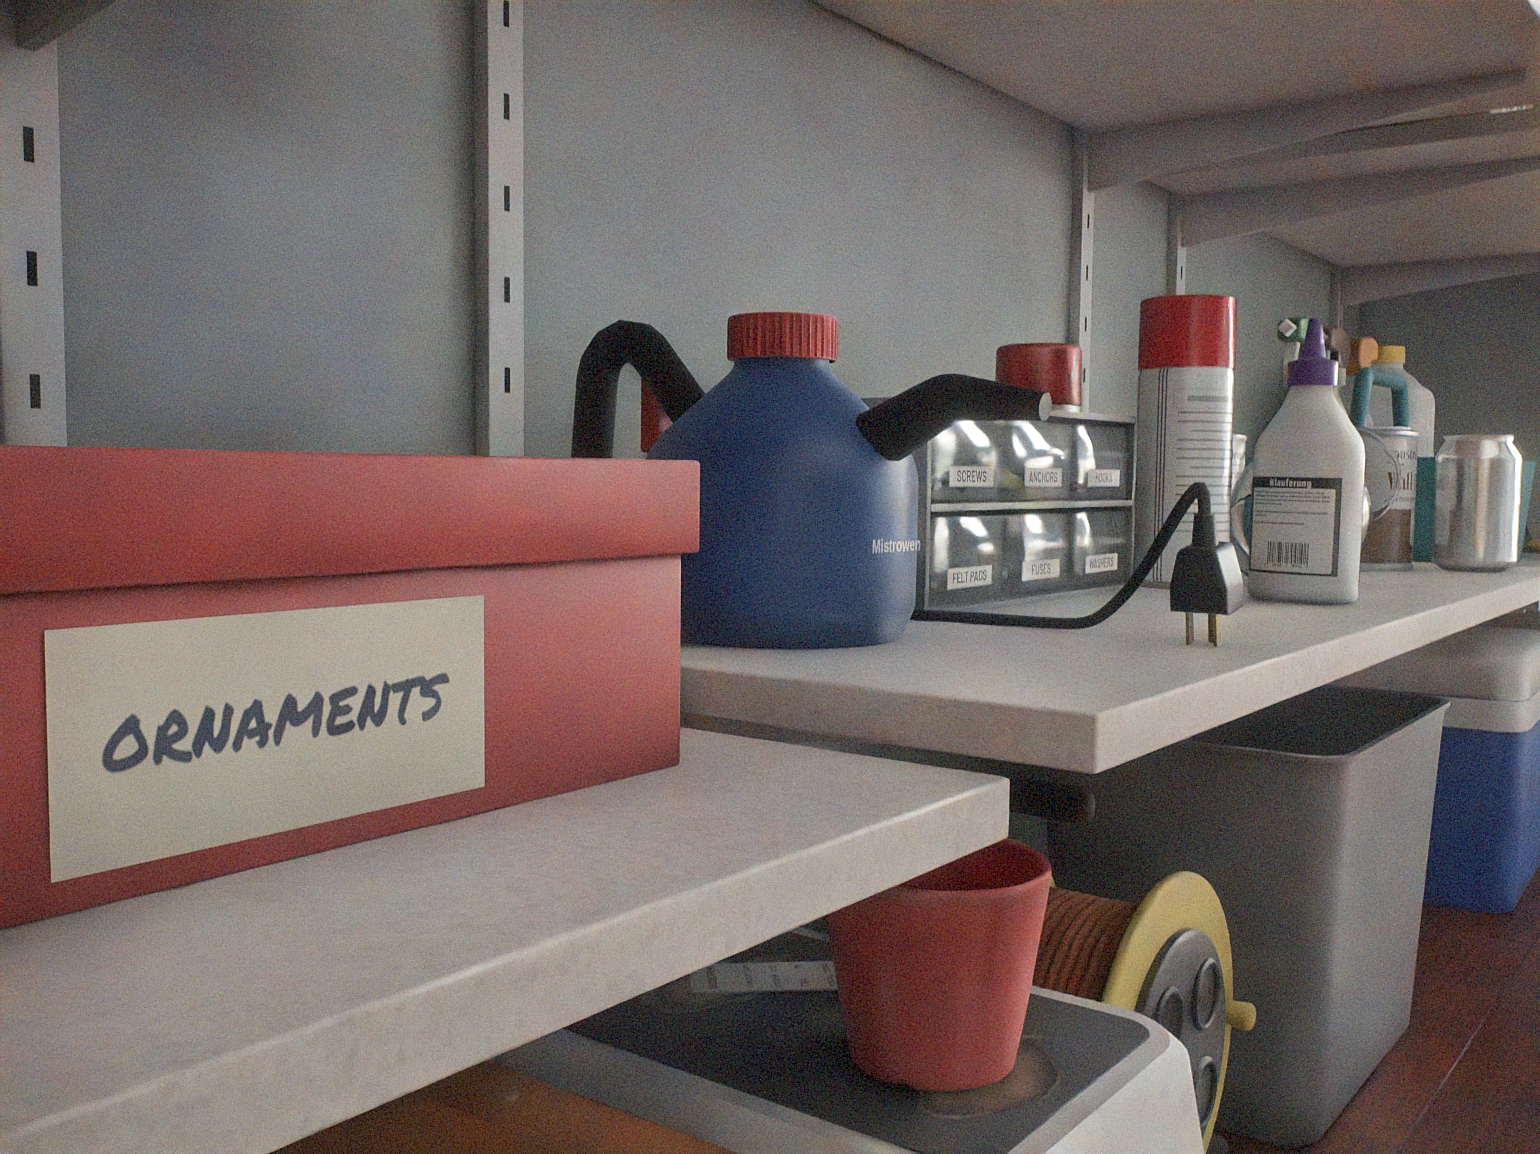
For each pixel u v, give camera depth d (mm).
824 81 1029
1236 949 1042
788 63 993
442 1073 265
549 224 818
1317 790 998
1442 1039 1246
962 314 1208
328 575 347
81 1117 209
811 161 1021
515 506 390
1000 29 1047
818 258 1035
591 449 721
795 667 551
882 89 1091
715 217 938
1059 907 935
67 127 595
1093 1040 685
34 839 293
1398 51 1091
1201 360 945
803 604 599
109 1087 216
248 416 669
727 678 542
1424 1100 1123
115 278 615
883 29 1050
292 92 679
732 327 644
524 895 317
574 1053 670
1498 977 1404
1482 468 1158
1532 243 1842
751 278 972
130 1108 216
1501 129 1265
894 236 1116
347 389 713
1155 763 1066
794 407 613
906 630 688
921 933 604
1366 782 1046
